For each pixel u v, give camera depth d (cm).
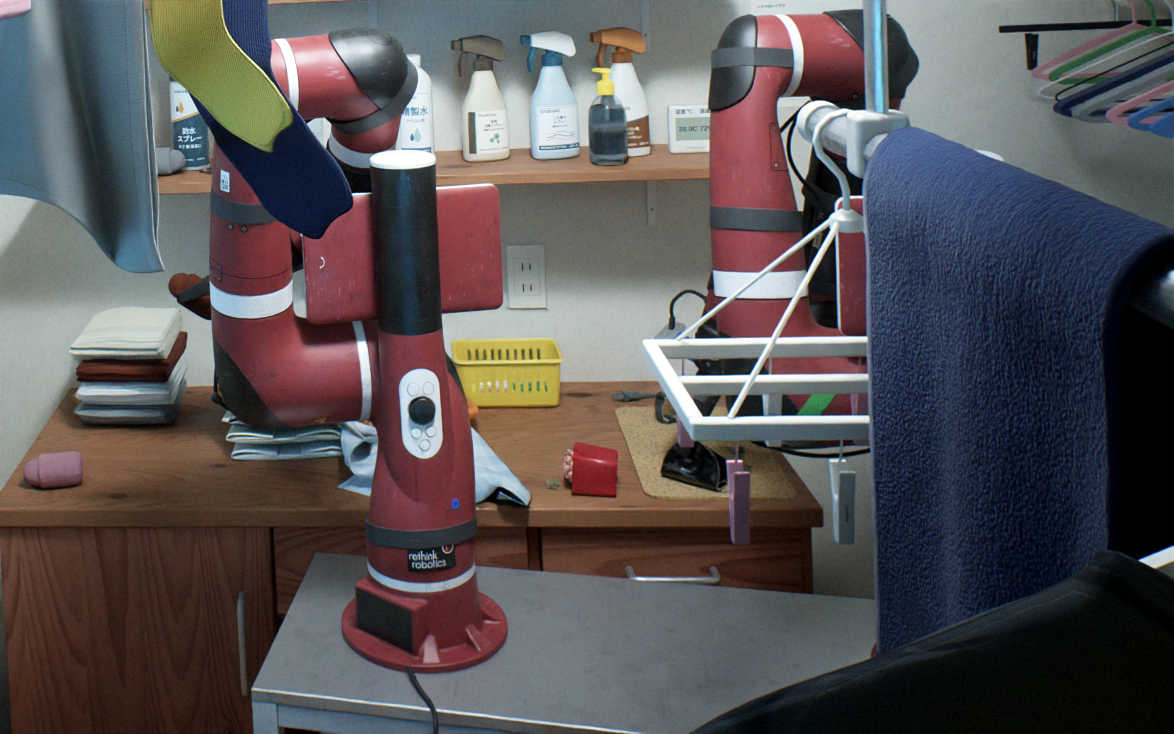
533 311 244.8
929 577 87.7
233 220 161.8
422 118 230.3
